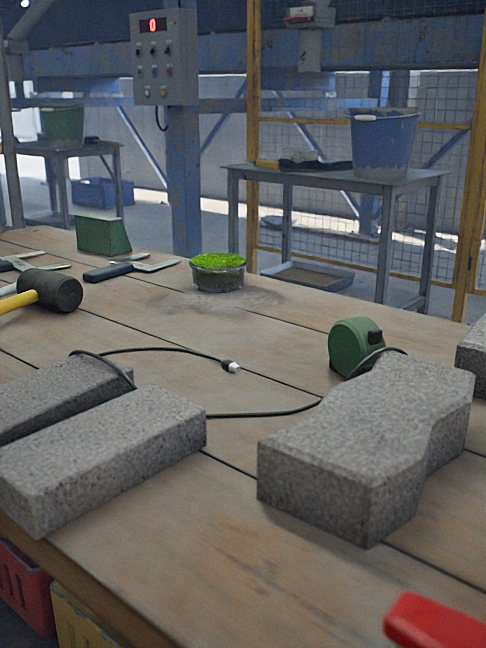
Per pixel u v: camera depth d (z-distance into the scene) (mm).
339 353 698
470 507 482
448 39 2776
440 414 508
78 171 9246
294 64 3343
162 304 949
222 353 770
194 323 870
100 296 986
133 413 545
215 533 454
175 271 1125
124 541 445
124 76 5412
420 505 485
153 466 520
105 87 5463
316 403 621
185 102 2974
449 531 455
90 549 437
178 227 3395
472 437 581
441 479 517
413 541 445
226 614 382
